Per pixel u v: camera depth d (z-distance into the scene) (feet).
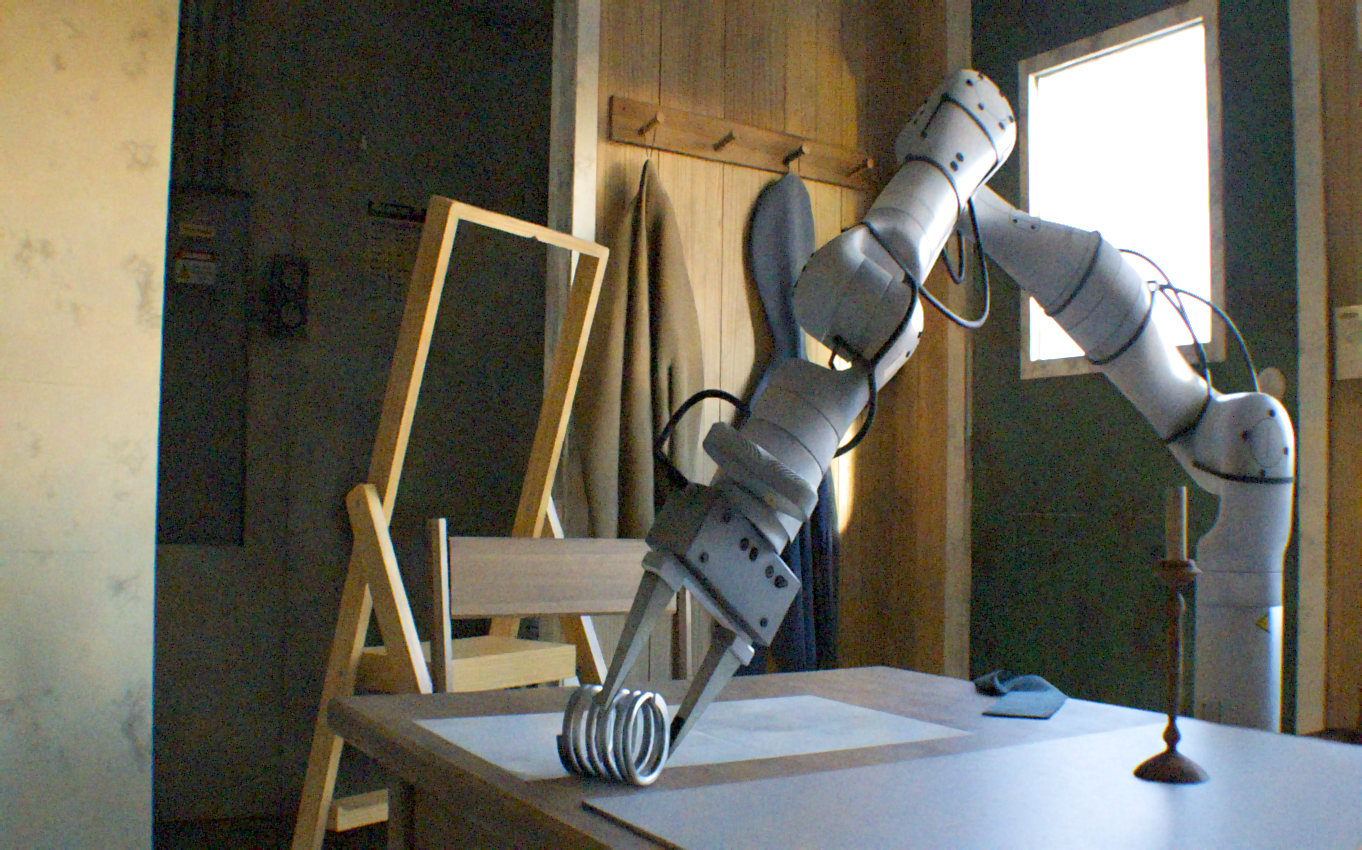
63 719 7.218
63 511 7.265
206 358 12.873
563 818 2.664
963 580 10.229
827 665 10.310
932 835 2.530
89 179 7.385
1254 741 3.539
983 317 3.701
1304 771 3.106
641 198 9.504
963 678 10.211
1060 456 9.415
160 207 7.719
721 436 2.992
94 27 7.401
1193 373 4.342
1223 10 8.224
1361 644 7.235
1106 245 4.092
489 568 5.136
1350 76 7.399
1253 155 8.010
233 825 13.001
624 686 4.639
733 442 2.984
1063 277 4.066
